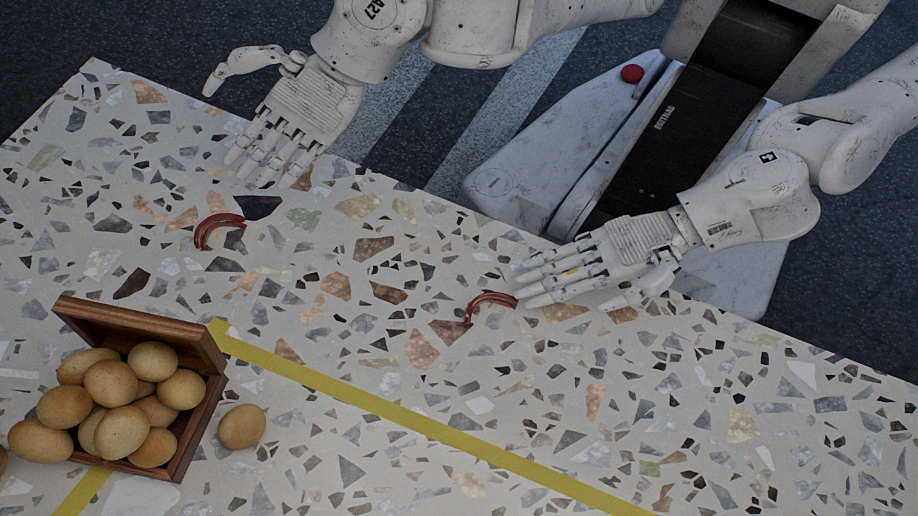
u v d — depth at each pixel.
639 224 0.932
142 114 1.078
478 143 2.016
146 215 1.022
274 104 0.883
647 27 2.182
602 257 0.933
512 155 1.573
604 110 1.624
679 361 0.985
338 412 0.939
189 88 2.031
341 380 0.953
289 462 0.914
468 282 1.010
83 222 1.014
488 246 1.031
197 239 0.975
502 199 1.535
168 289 0.986
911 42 2.201
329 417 0.936
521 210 1.552
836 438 0.959
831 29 1.052
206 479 0.903
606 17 0.950
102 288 0.982
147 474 0.865
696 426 0.955
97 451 0.822
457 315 0.992
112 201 1.027
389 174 1.970
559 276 0.949
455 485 0.914
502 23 0.775
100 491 0.893
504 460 0.927
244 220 0.995
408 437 0.932
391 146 2.000
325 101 0.861
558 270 0.959
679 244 0.906
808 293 1.906
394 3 0.762
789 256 1.941
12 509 0.883
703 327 1.004
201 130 1.073
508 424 0.944
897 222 1.991
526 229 1.567
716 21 1.158
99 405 0.874
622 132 1.529
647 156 1.342
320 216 1.035
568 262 0.955
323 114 0.869
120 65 2.045
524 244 1.035
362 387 0.951
